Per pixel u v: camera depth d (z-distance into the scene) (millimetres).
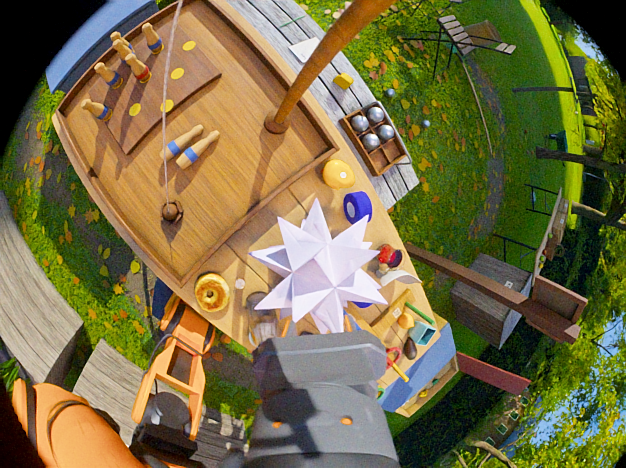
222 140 369
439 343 1394
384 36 947
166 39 171
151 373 346
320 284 386
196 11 162
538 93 2093
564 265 3531
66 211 555
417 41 1017
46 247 492
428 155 1495
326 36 112
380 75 1096
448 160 1598
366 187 565
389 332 823
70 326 627
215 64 278
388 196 966
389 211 1500
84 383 520
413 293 798
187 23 176
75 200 581
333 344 168
